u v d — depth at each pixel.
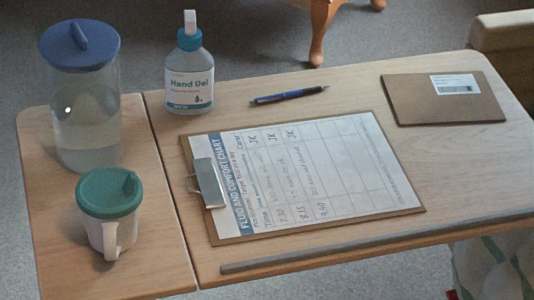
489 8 3.104
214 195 1.285
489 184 1.358
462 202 1.327
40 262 1.189
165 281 1.182
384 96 1.490
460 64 1.568
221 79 2.720
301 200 1.300
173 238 1.236
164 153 1.355
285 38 2.893
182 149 1.364
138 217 1.203
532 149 1.422
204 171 1.318
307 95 1.477
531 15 1.657
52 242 1.215
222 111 1.433
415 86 1.508
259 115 1.433
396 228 1.280
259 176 1.328
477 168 1.382
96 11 2.923
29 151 1.337
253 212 1.276
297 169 1.345
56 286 1.163
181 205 1.281
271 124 1.415
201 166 1.325
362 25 2.976
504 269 1.559
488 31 1.622
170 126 1.399
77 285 1.167
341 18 2.996
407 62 1.561
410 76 1.527
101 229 1.165
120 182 1.176
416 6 3.080
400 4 3.082
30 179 1.296
